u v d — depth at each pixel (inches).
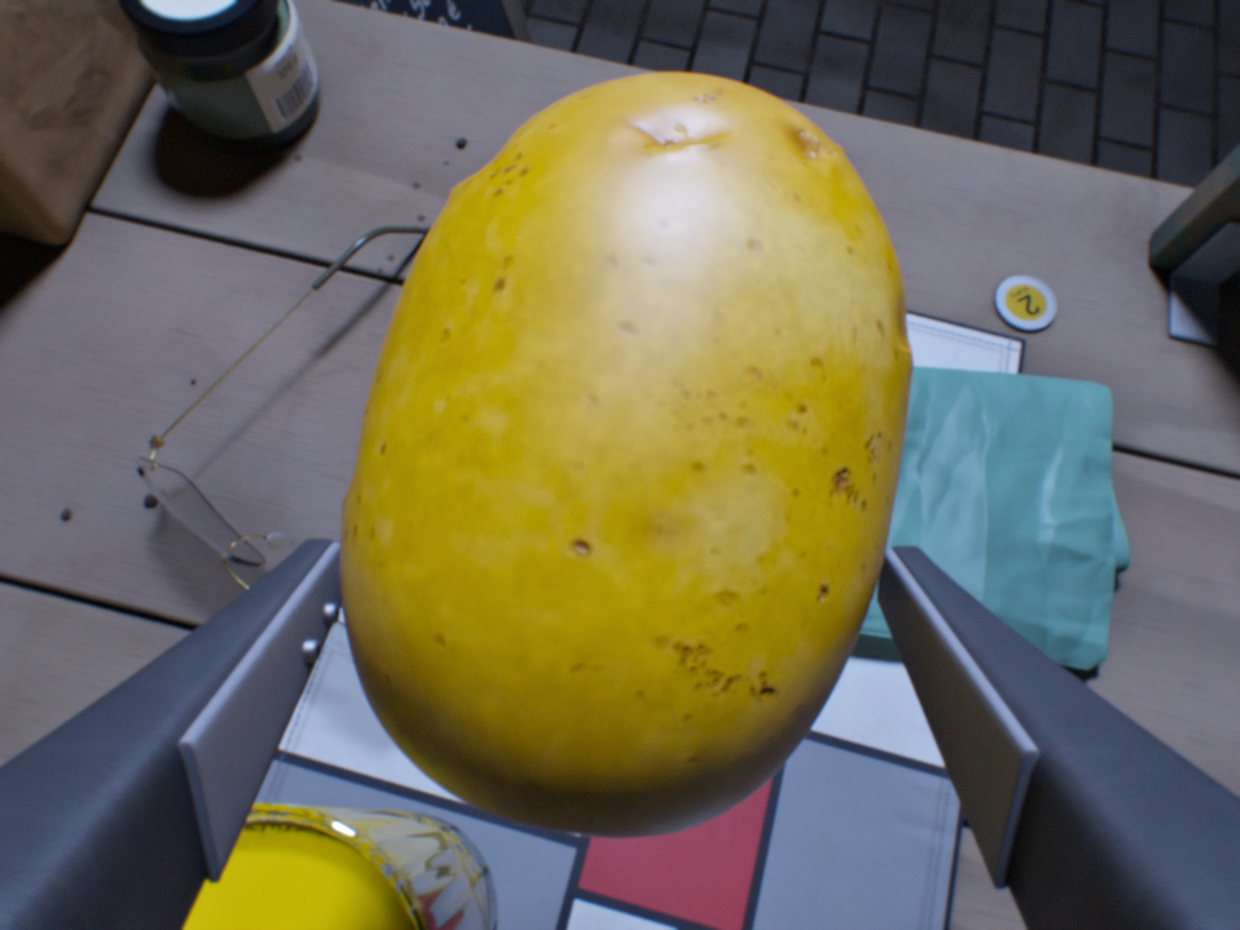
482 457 3.69
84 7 13.80
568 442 3.59
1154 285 15.27
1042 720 3.17
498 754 3.76
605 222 3.80
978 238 15.45
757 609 3.67
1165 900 2.41
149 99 15.78
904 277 15.13
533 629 3.58
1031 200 15.76
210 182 15.25
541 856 11.82
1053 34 63.80
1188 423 14.41
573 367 3.64
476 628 3.65
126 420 13.75
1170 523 13.83
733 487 3.61
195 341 14.24
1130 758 2.95
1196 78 62.95
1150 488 14.01
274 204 15.15
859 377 3.92
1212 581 13.54
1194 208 14.25
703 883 11.78
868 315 4.00
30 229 14.20
